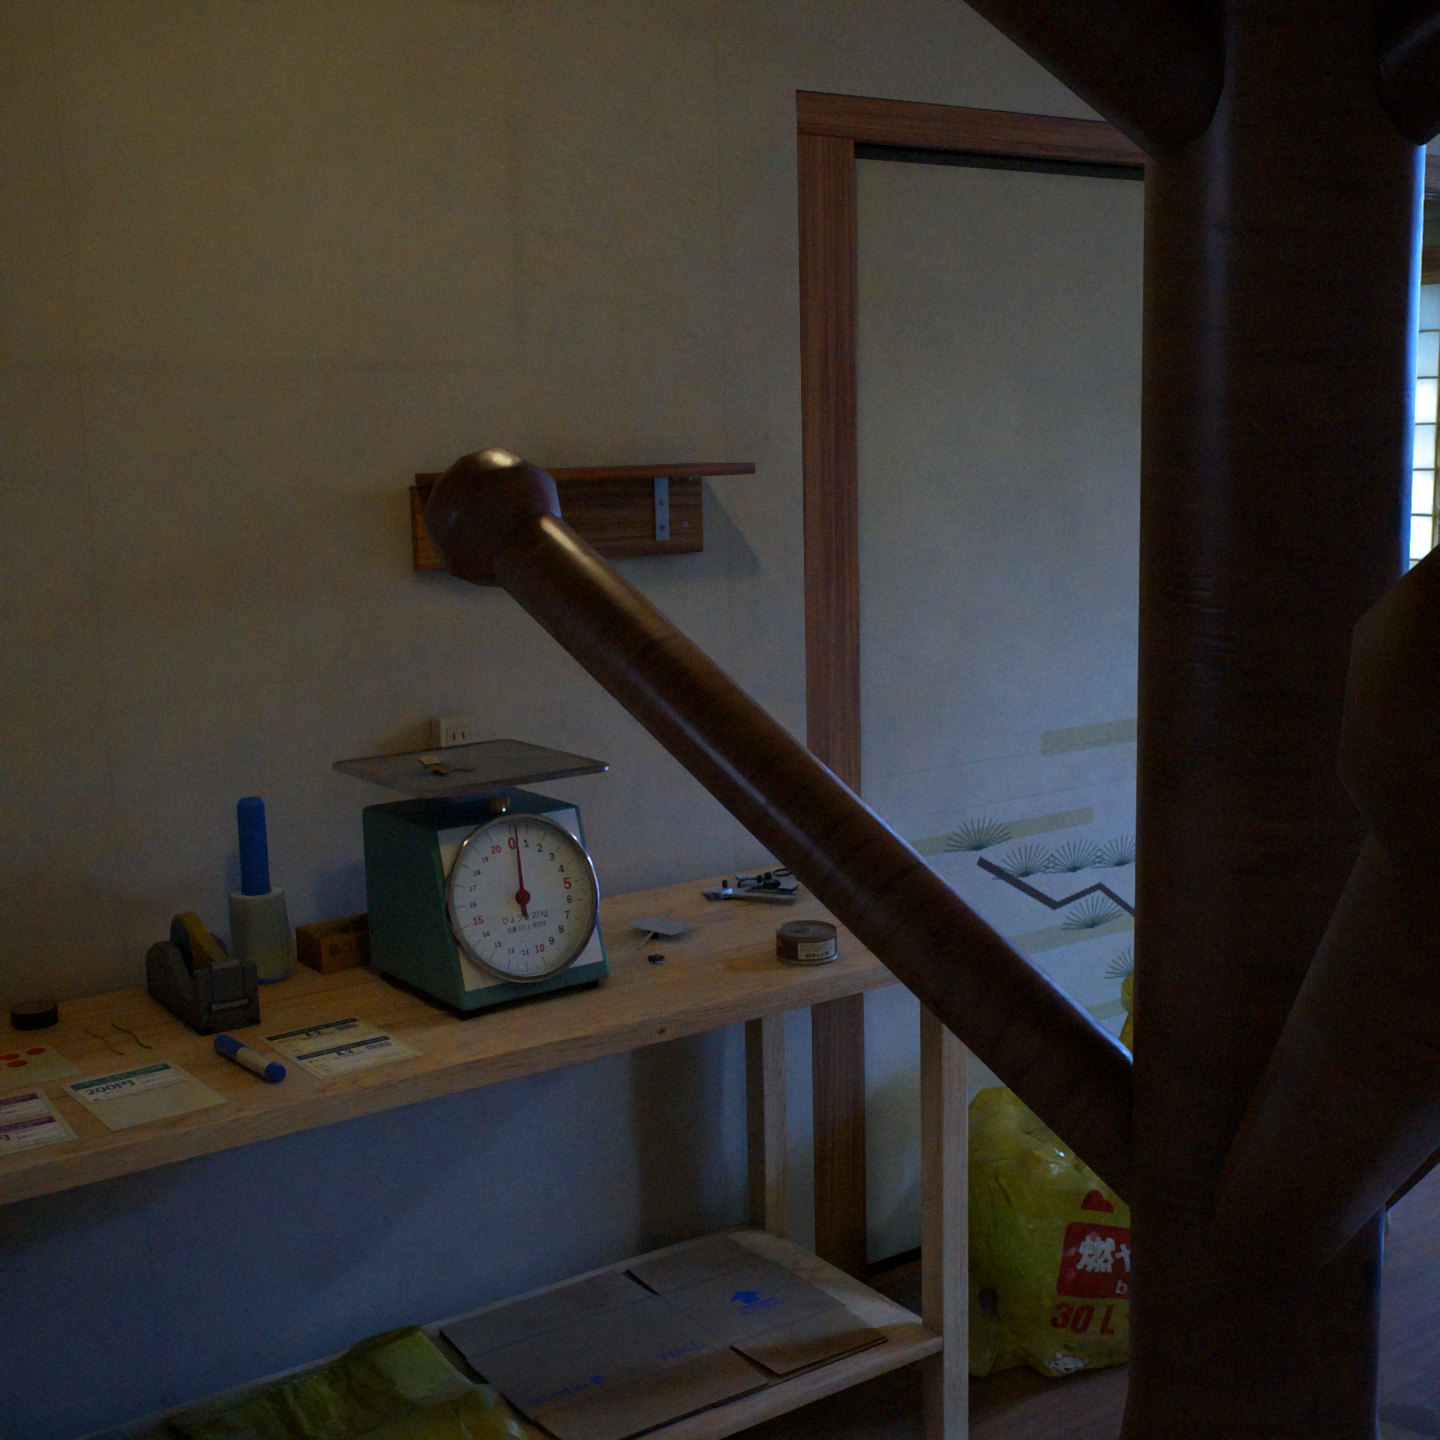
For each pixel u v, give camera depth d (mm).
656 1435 2221
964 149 2852
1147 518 234
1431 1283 2989
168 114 2145
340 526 2329
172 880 2260
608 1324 2478
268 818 2321
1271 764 223
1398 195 214
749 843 2762
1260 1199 189
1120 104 216
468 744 2333
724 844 2736
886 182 2802
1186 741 229
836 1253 2965
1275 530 219
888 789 2954
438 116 2336
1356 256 213
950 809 3037
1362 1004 124
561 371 2482
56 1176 1707
